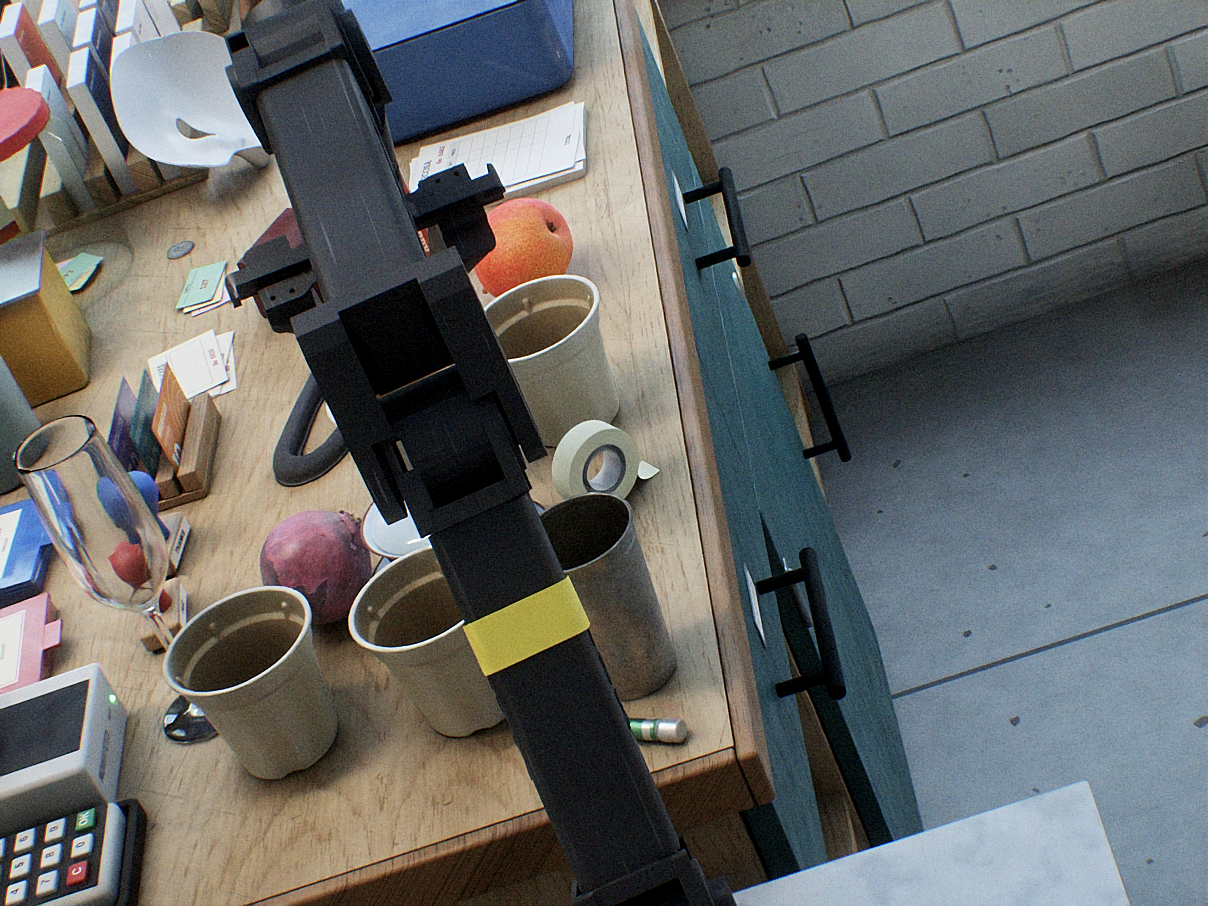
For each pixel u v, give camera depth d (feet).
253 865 5.236
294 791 5.371
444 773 5.252
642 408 6.010
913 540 10.204
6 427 6.626
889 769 8.076
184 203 7.638
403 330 4.271
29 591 6.257
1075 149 10.672
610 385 5.986
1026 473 10.285
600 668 4.317
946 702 9.438
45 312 6.859
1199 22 10.411
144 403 6.440
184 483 6.334
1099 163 10.712
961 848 4.805
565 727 4.303
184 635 5.434
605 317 6.367
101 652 5.999
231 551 6.137
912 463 10.582
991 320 11.070
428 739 5.352
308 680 5.341
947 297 10.998
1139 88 10.546
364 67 4.797
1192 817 8.624
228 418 6.610
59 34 8.031
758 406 7.766
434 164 7.225
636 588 5.102
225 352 6.863
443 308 4.200
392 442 4.464
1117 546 9.772
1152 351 10.612
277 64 4.682
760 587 6.106
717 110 10.478
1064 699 9.246
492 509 4.302
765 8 10.261
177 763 5.580
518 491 4.283
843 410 11.022
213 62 7.746
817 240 10.817
